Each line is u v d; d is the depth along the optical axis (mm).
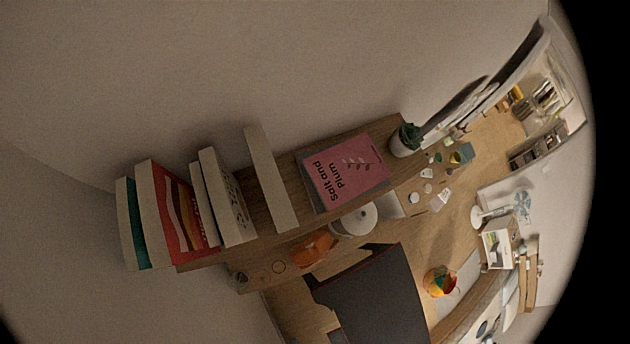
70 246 163
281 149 462
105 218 279
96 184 274
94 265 197
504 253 937
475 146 1976
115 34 108
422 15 196
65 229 167
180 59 164
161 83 178
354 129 516
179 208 281
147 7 105
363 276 852
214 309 544
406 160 477
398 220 1653
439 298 1225
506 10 163
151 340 209
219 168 264
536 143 1138
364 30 208
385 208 1224
